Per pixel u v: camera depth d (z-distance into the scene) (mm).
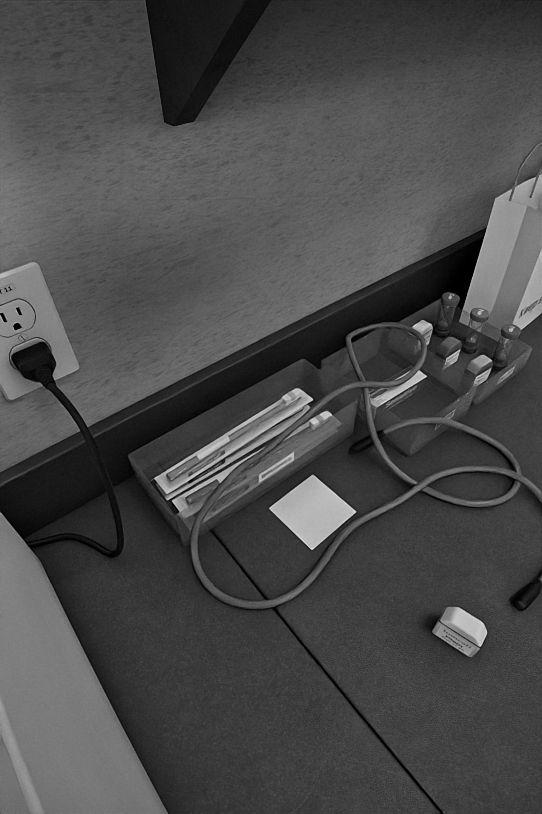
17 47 287
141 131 367
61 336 418
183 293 483
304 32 402
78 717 261
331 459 574
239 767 364
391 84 495
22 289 373
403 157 572
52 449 478
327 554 481
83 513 530
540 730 373
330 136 485
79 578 476
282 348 604
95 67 321
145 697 400
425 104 543
